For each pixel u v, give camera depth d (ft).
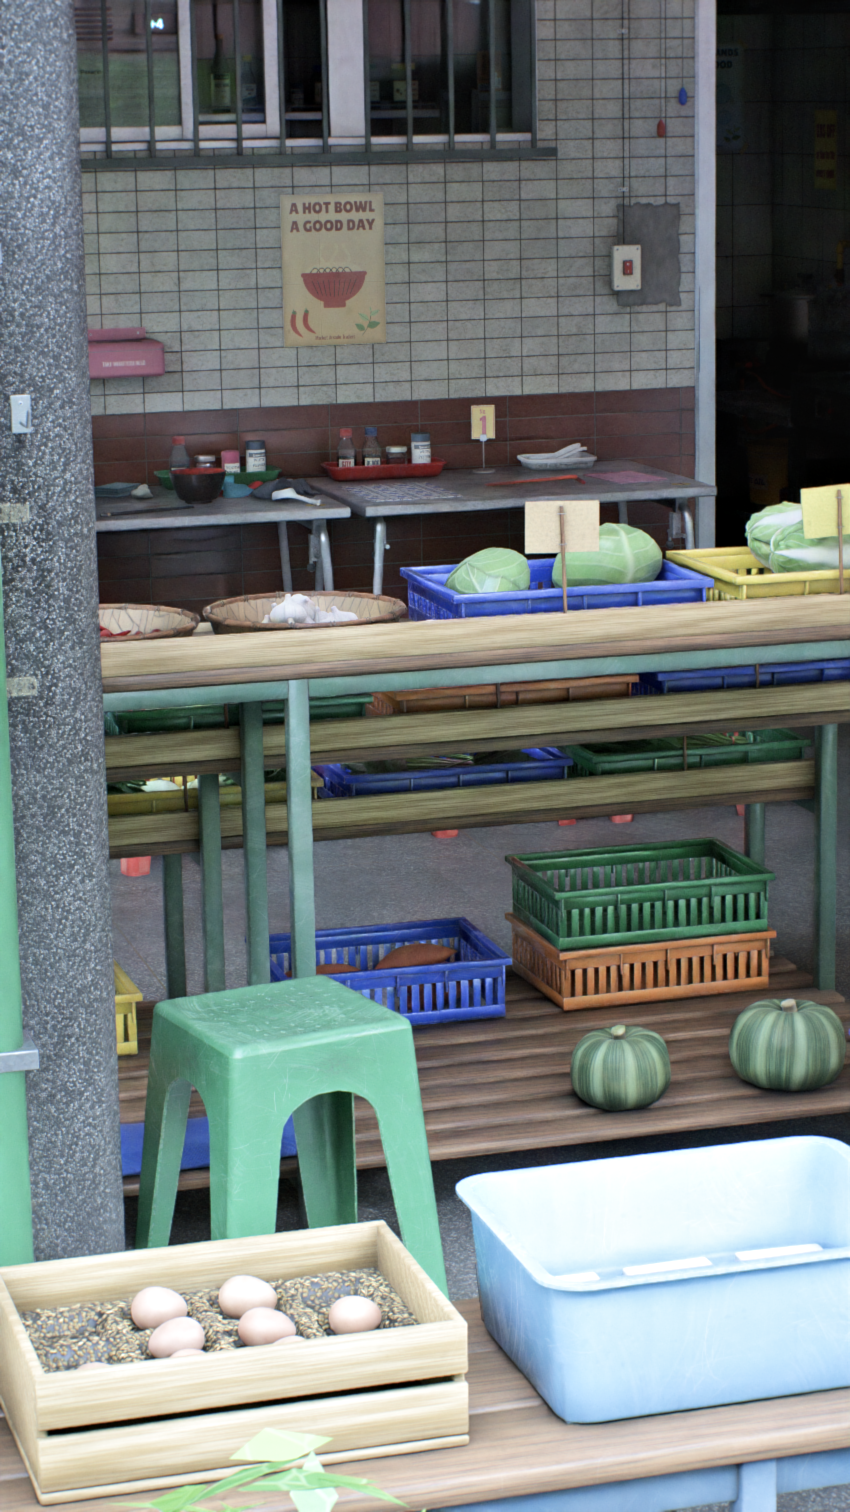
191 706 15.884
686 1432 9.675
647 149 26.735
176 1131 14.582
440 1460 9.512
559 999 17.714
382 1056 13.937
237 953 20.683
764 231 41.132
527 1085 16.356
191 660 14.452
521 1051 16.948
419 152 26.039
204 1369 9.306
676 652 15.134
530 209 26.546
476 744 16.060
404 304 26.396
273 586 26.553
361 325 26.311
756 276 41.223
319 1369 9.412
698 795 17.633
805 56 39.706
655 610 15.056
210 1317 9.982
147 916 21.649
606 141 26.618
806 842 23.380
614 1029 16.006
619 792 17.491
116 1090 13.538
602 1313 9.625
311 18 38.895
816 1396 9.920
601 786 17.453
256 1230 13.717
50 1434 9.661
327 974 17.220
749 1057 16.107
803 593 15.381
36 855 13.098
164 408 25.989
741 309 41.253
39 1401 9.177
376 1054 13.921
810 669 16.595
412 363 26.516
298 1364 9.389
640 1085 15.822
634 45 26.523
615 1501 9.626
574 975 18.299
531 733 16.145
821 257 39.709
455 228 26.393
